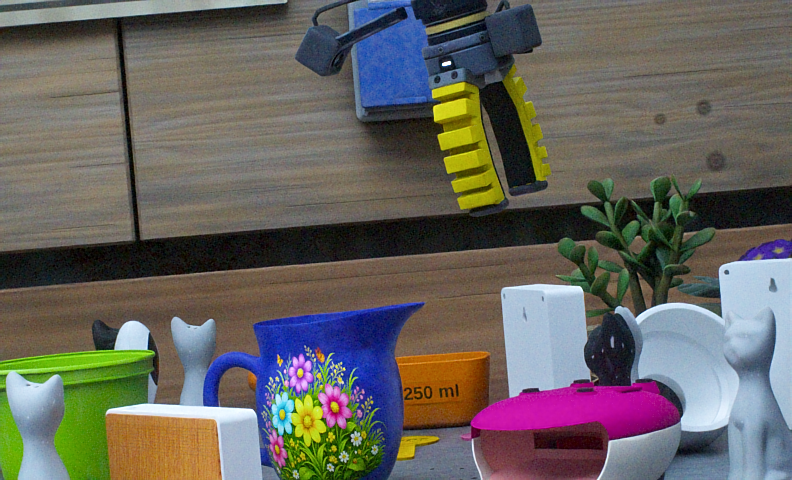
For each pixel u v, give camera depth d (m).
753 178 1.997
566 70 1.993
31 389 1.375
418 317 1.974
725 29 1.992
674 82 1.994
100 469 1.478
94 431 1.473
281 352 1.503
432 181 1.997
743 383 1.396
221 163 1.996
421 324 1.974
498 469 1.378
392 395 1.512
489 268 1.972
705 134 1.996
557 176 1.997
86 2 1.976
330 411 1.488
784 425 1.396
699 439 1.581
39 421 1.371
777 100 1.994
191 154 1.996
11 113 1.995
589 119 1.995
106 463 1.479
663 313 1.609
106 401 1.474
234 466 1.347
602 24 1.992
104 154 1.996
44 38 1.992
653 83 1.994
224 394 1.976
